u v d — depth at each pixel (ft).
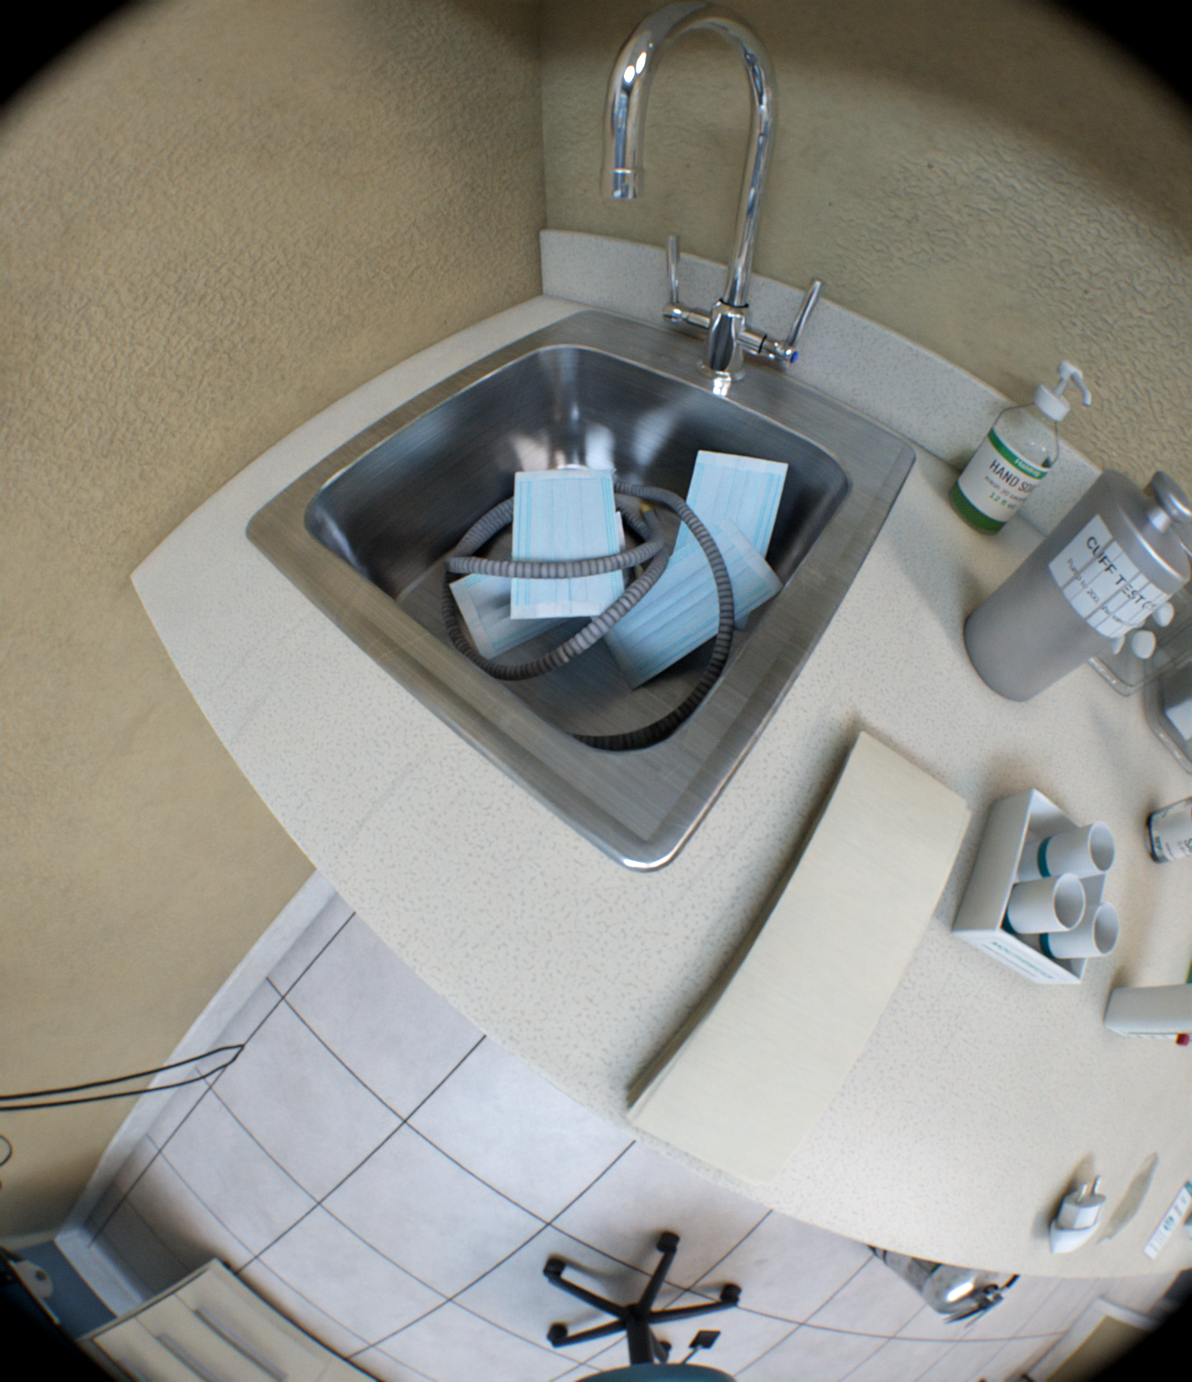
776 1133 0.541
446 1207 2.378
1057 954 0.587
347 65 0.453
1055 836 0.685
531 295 1.735
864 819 0.756
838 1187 0.529
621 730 1.495
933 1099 0.588
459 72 0.671
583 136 1.041
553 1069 0.652
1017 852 0.665
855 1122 0.587
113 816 1.402
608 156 0.531
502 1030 0.678
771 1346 1.542
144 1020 1.953
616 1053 0.665
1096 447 0.888
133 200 0.393
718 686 0.932
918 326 1.057
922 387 1.168
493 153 1.046
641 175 0.567
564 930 0.752
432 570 1.749
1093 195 0.333
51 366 0.521
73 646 1.003
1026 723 0.910
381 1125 2.671
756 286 1.247
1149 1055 0.505
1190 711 0.805
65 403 0.622
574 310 1.671
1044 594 0.718
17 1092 0.844
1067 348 0.754
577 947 0.740
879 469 1.244
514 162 1.130
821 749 0.886
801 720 0.911
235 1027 2.884
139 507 1.014
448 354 1.506
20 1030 0.959
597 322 1.598
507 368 1.448
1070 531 0.629
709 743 0.882
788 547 1.612
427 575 1.740
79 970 1.371
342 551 1.339
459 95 0.758
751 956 0.669
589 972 0.723
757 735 0.887
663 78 0.722
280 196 0.711
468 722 0.889
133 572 1.094
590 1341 1.708
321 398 1.351
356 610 1.000
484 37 0.572
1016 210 0.547
